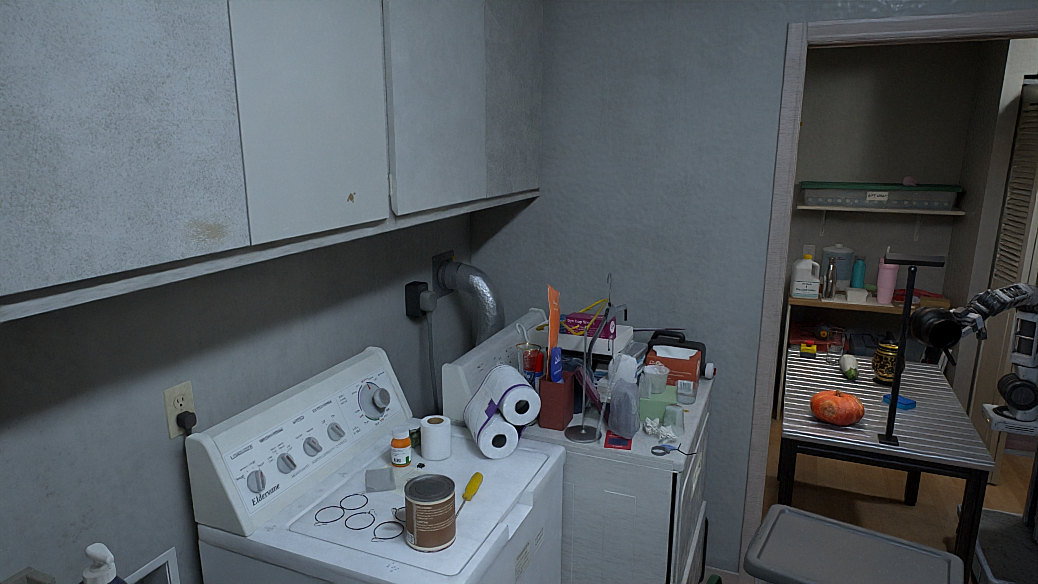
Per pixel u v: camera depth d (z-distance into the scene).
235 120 1.127
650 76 2.323
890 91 3.980
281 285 1.735
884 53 3.951
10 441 1.150
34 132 0.833
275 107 1.210
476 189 2.007
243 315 1.622
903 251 4.137
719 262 2.368
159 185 1.003
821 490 3.359
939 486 3.397
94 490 1.303
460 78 1.850
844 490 3.359
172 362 1.444
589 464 1.859
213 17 1.066
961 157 3.913
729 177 2.293
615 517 1.862
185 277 1.087
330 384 1.800
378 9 1.471
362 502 1.566
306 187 1.306
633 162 2.411
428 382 2.519
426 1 1.651
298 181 1.284
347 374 1.869
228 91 1.108
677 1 2.236
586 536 1.914
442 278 2.491
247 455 1.505
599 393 2.040
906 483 3.235
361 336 2.088
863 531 1.609
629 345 2.211
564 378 1.999
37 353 1.179
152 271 1.029
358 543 1.410
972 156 3.703
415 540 1.377
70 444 1.250
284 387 1.781
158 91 0.987
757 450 2.449
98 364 1.287
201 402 1.527
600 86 2.398
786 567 1.488
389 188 1.604
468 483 1.600
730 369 2.436
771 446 3.833
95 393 1.286
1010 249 3.316
